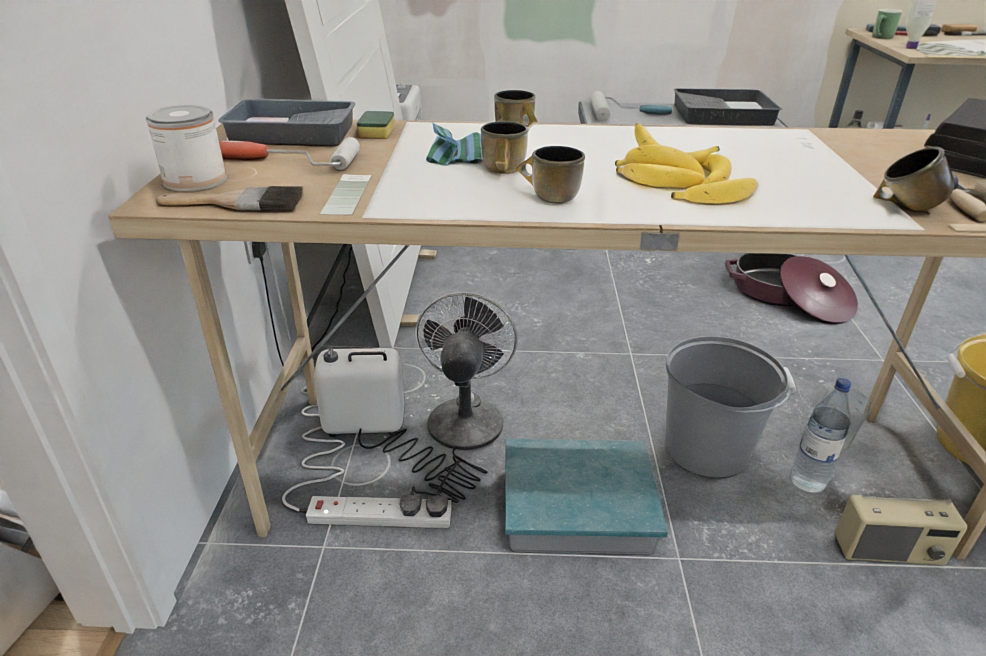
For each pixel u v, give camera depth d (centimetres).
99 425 114.5
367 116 147.7
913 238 108.3
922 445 184.8
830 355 219.9
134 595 131.9
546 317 237.8
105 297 117.7
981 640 137.0
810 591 146.3
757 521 162.3
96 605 134.1
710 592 145.9
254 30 182.0
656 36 290.3
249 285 182.8
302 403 197.6
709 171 130.5
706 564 151.9
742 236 109.1
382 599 143.8
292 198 113.1
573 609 142.2
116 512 120.1
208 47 154.9
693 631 138.2
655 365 214.6
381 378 174.3
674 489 170.7
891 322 236.8
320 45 172.3
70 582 130.3
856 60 285.5
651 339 226.8
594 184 124.3
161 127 113.6
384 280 213.7
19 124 96.2
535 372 211.0
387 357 178.5
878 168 132.6
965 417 174.6
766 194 121.0
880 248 109.5
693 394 160.4
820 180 127.0
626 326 233.4
